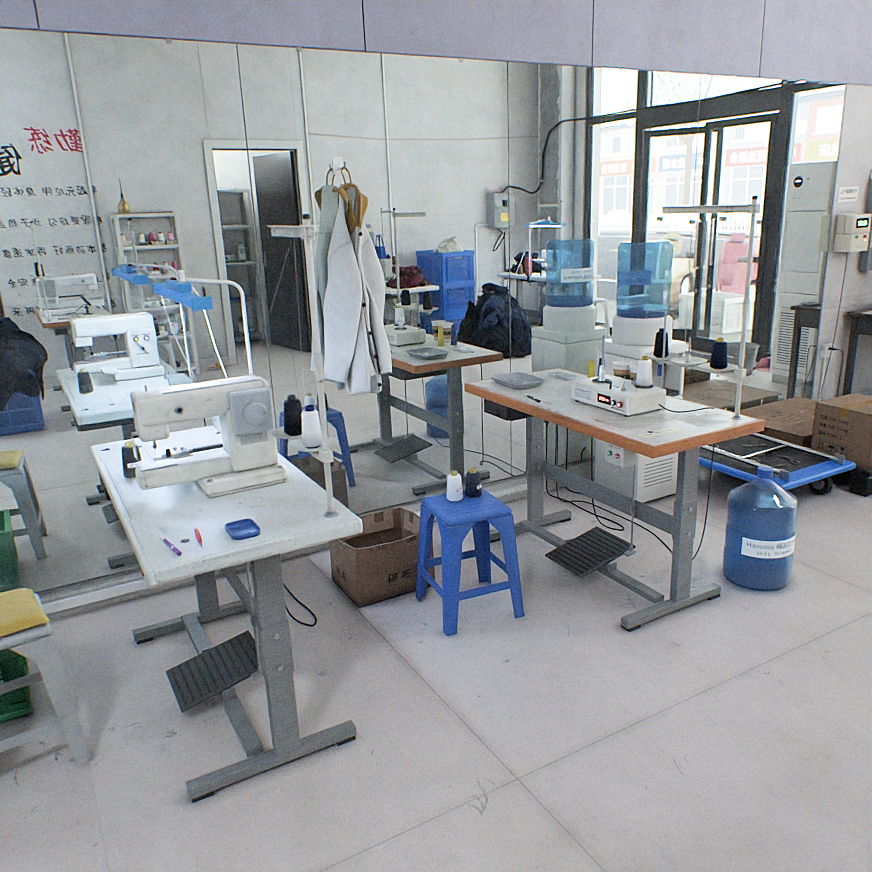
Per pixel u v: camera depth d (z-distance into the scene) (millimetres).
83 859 1922
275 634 2091
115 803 2102
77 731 2237
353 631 2910
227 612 3031
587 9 3635
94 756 2288
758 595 3059
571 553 3274
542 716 2390
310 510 2090
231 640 2649
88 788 2161
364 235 3261
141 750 2306
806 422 4510
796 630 2805
